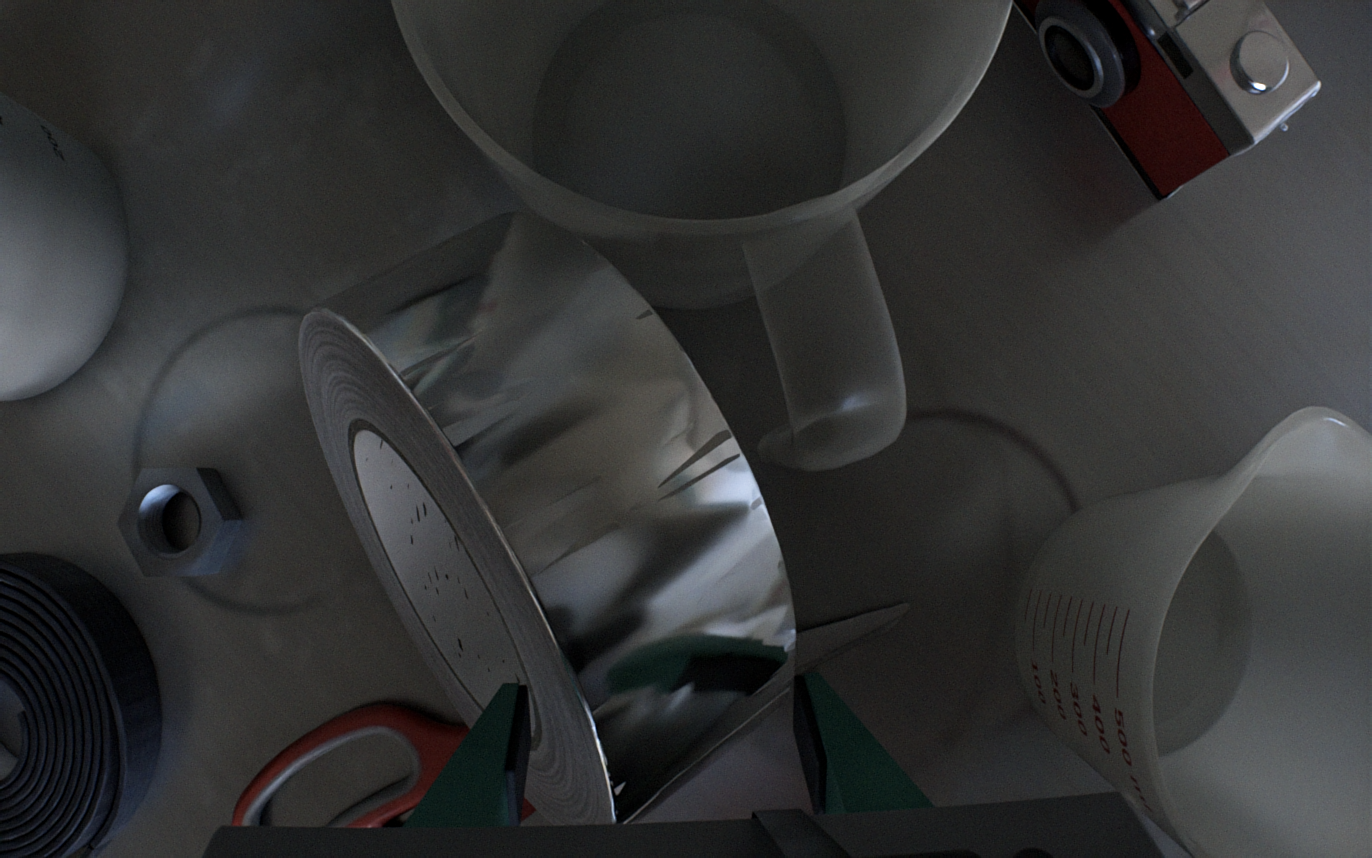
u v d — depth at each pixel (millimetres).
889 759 209
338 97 345
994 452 340
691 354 341
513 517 199
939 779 334
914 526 339
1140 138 331
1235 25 283
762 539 222
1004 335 343
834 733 218
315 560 336
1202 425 342
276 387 339
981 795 334
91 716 303
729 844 155
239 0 347
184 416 338
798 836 137
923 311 343
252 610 335
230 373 339
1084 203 346
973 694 336
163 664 333
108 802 308
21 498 336
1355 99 350
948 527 339
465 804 196
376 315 221
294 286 341
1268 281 345
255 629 334
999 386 342
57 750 301
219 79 345
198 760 331
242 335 340
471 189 344
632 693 209
